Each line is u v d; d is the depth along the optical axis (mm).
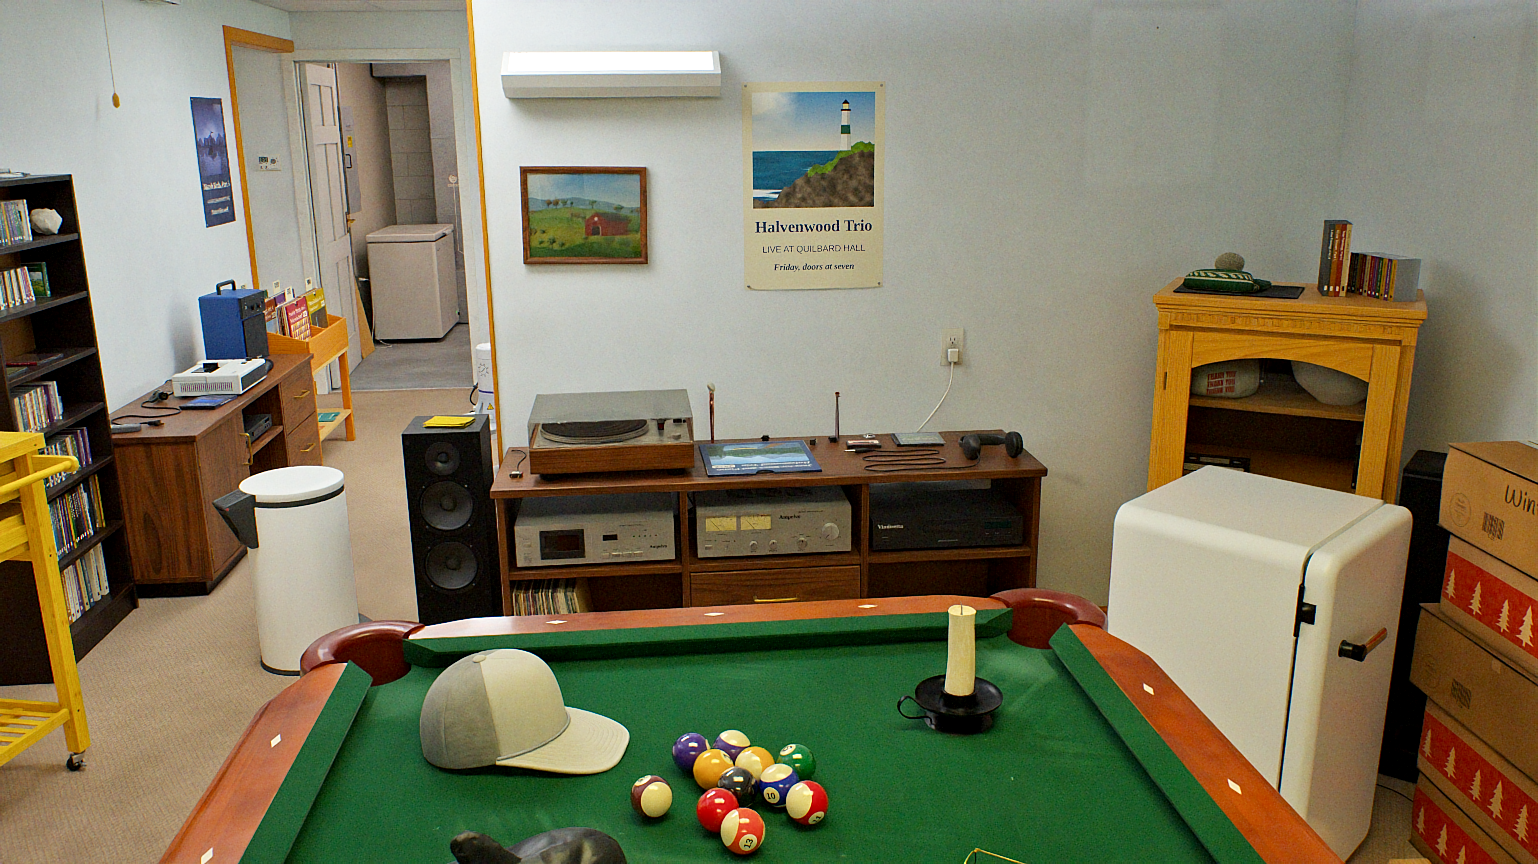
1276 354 3036
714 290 3509
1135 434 3771
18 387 3629
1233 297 3069
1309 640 2270
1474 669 2476
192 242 5350
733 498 3347
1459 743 2551
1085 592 3894
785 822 1551
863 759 1703
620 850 1399
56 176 3700
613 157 3380
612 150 3375
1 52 3789
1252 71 3514
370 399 7333
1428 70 3185
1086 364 3693
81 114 4324
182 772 3106
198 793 3007
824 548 3293
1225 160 3574
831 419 3649
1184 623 2454
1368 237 3486
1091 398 3723
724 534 3251
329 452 6151
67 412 3830
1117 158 3537
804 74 3378
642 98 3347
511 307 3457
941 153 3477
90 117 4395
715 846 1500
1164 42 3464
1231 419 3510
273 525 3529
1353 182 3550
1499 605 2412
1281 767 2371
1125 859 1465
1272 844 1423
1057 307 3635
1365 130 3479
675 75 3233
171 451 4099
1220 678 2419
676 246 3464
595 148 3368
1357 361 2952
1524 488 2317
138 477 4109
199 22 5514
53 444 3693
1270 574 2301
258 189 7143
